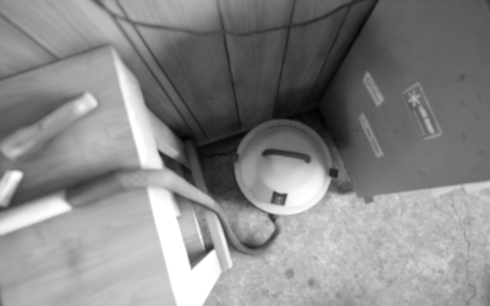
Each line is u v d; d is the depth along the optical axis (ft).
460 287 4.044
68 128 1.674
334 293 4.113
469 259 4.112
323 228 4.304
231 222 4.393
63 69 1.756
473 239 4.164
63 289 1.489
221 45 2.184
